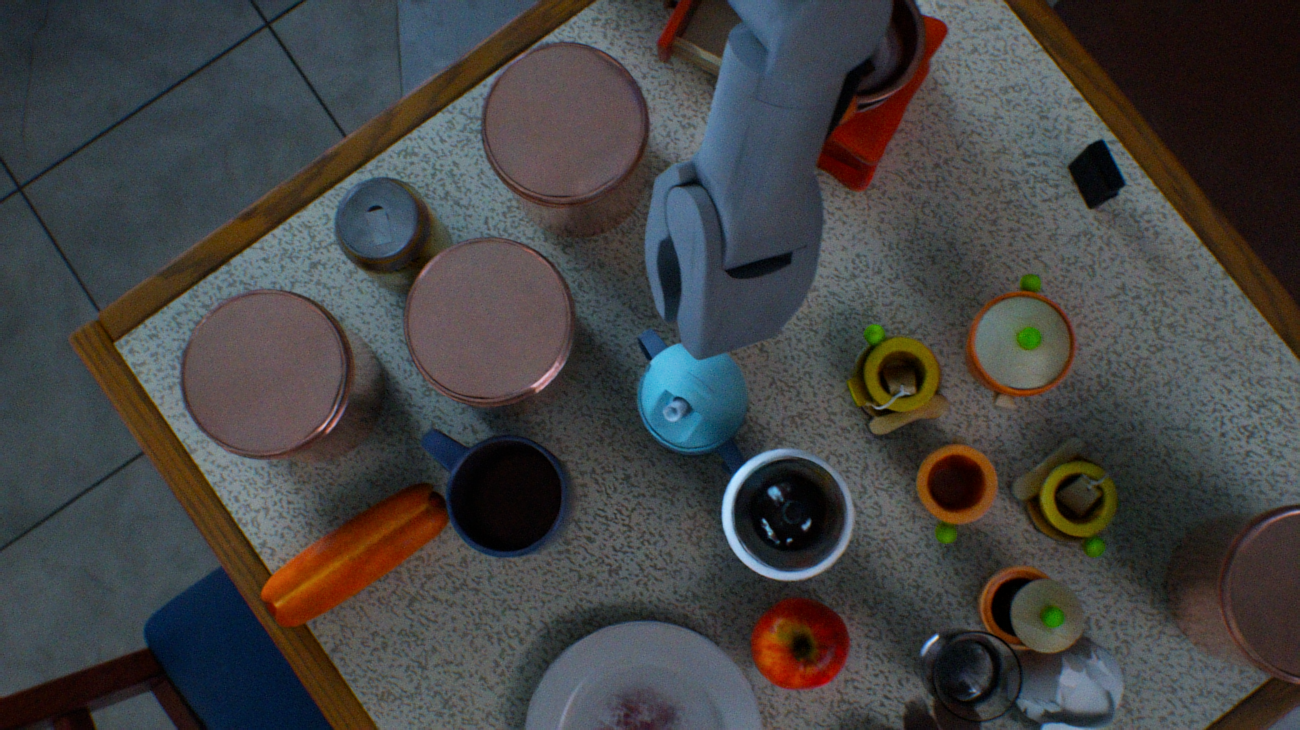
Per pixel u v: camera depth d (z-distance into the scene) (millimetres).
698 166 763
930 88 1029
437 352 888
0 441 1769
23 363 1782
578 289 1014
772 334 848
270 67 1829
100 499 1756
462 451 909
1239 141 1285
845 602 979
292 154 1811
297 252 1023
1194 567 921
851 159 990
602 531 990
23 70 1836
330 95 1821
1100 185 972
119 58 1835
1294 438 987
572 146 905
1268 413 990
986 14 1035
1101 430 991
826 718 968
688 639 960
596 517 991
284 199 1028
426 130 1034
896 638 974
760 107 697
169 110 1824
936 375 963
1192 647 969
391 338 1013
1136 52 1304
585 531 990
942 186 1018
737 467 925
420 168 1030
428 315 892
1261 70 1294
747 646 976
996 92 1027
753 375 1002
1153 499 983
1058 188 1016
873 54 931
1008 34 1033
